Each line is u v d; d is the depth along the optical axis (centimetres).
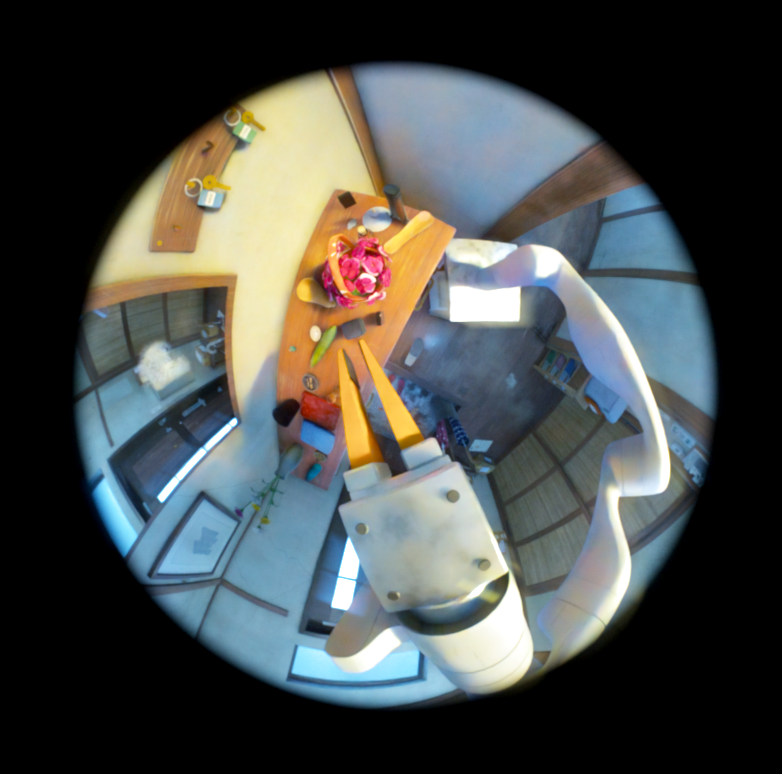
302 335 47.1
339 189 24.8
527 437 161.0
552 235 67.3
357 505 6.3
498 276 33.4
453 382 145.2
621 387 9.1
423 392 173.1
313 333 44.8
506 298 48.9
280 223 20.9
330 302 39.5
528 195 16.4
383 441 183.0
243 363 34.3
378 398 181.4
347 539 82.0
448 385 147.1
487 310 52.3
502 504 143.6
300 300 41.7
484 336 122.9
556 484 97.0
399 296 40.1
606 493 7.2
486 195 25.7
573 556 39.0
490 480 181.7
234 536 37.3
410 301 40.5
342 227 31.2
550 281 20.7
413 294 39.6
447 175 24.1
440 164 20.3
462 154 14.0
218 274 14.8
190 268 9.3
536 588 42.4
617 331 9.1
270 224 18.8
